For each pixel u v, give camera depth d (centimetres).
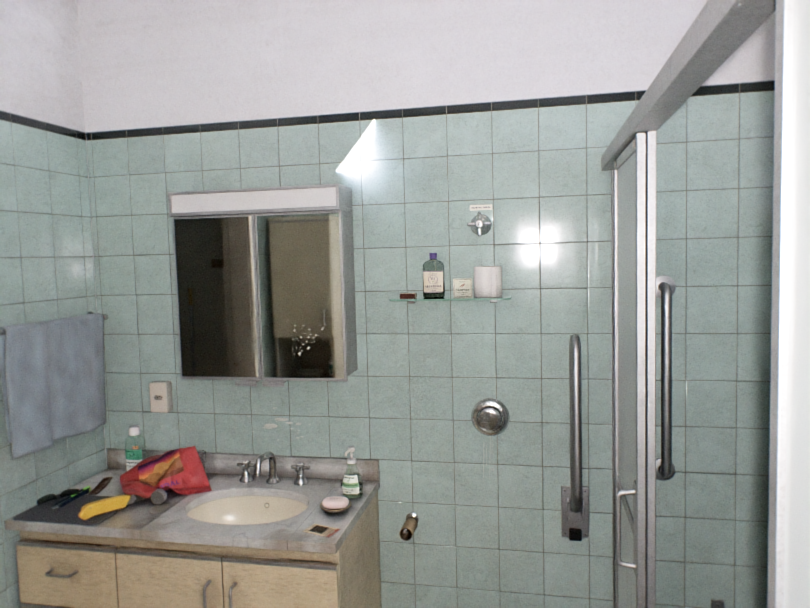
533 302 213.8
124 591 198.0
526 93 210.1
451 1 212.8
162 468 231.8
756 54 195.3
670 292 198.0
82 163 241.6
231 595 186.4
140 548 208.9
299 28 224.2
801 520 55.6
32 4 219.7
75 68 239.9
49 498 213.8
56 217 228.1
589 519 215.5
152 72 237.1
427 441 225.0
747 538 205.6
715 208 200.1
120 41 238.8
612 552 214.7
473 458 222.1
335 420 231.6
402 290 222.8
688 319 204.2
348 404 230.1
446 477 224.6
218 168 233.5
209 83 232.7
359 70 221.0
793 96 56.3
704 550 208.6
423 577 229.2
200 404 242.3
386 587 232.4
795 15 55.6
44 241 222.4
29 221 216.0
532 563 220.7
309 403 233.1
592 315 210.2
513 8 208.9
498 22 210.2
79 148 240.1
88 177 245.9
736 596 207.6
